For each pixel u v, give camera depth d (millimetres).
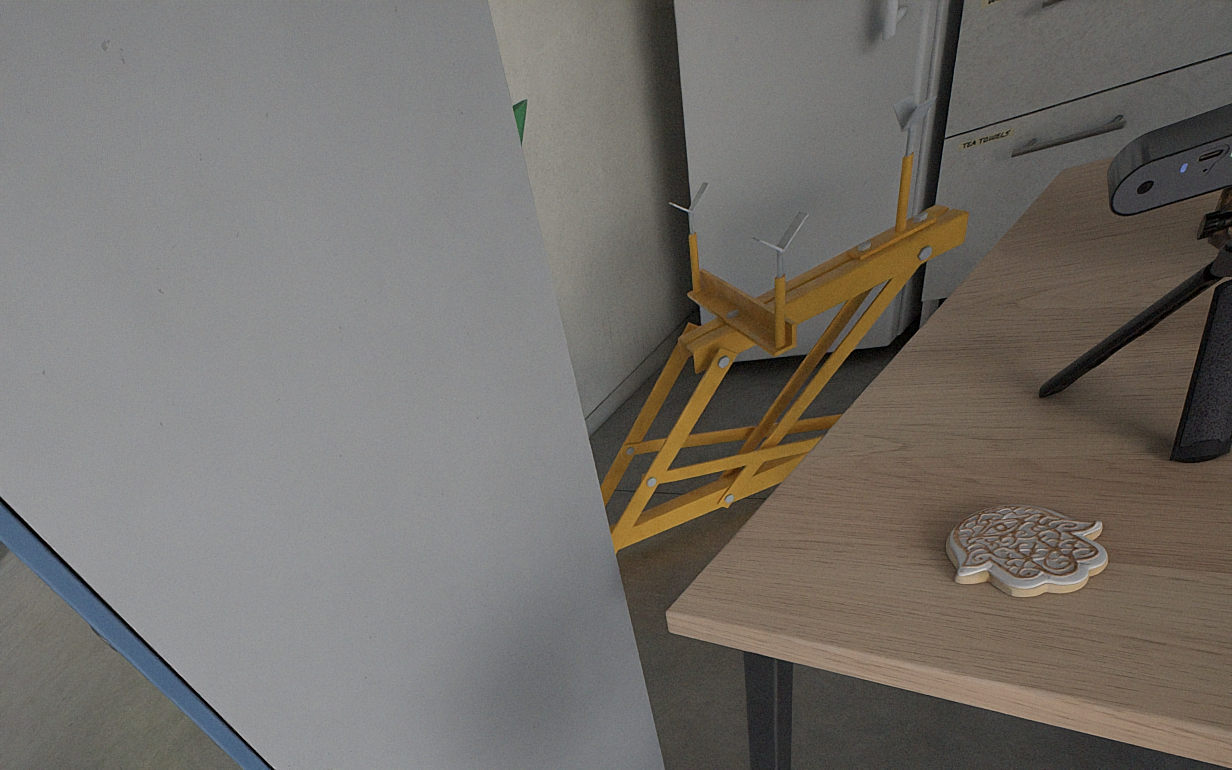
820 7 1340
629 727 819
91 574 368
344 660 502
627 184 1917
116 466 353
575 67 1671
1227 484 394
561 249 1871
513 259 448
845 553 502
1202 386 401
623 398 2268
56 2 270
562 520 587
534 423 520
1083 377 495
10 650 4178
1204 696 333
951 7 1285
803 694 1240
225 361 364
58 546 352
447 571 528
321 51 332
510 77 1581
